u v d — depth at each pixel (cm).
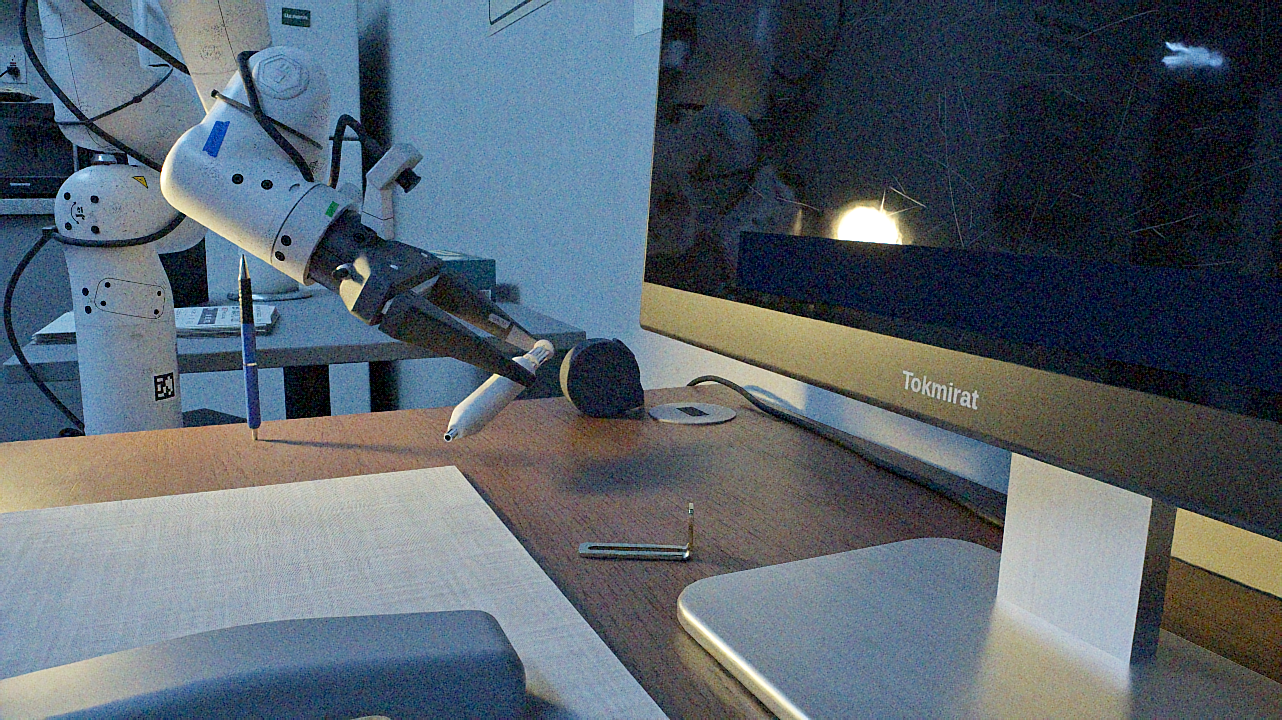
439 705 29.7
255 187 66.5
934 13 33.3
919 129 34.1
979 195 31.3
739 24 46.1
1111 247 26.5
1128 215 26.0
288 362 111.7
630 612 41.7
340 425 74.4
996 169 30.6
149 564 45.0
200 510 52.9
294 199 67.0
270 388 263.9
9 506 53.8
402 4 247.5
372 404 342.2
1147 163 25.4
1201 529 48.2
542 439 71.1
